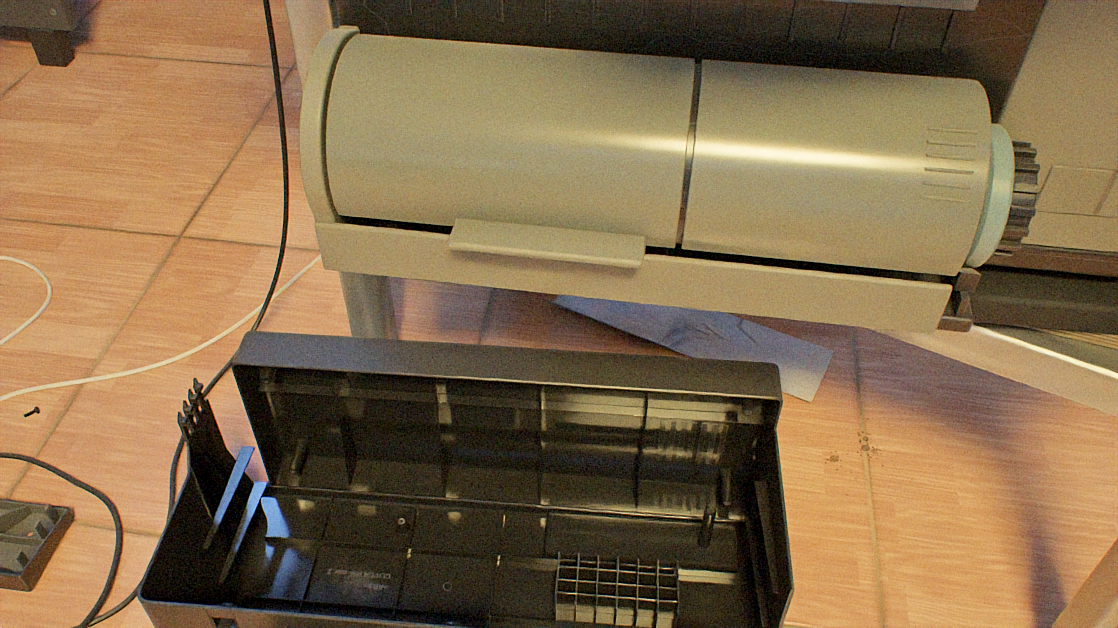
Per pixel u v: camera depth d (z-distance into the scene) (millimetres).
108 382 990
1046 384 589
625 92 463
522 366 769
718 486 887
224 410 962
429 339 1031
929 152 441
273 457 888
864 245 462
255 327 1005
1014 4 452
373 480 896
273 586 818
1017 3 451
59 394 979
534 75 472
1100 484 890
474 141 468
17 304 1076
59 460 919
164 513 875
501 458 891
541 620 784
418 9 504
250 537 853
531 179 470
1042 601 806
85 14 1569
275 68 865
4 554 842
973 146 439
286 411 872
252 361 776
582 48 504
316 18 717
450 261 514
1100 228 530
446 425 865
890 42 473
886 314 490
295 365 772
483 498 880
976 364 606
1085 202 519
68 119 1345
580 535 838
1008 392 971
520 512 868
